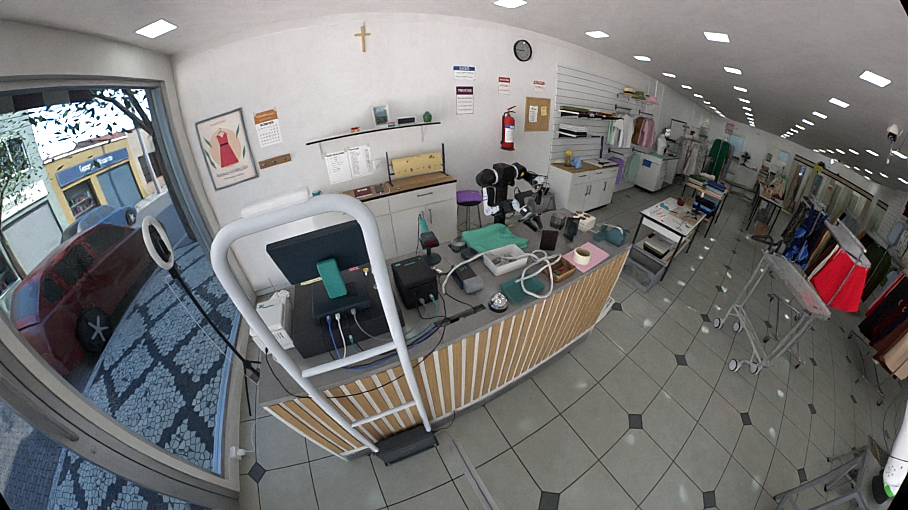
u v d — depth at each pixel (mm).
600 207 3863
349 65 1733
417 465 1110
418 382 914
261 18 1103
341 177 2201
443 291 1056
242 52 1257
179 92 1118
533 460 1093
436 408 1134
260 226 339
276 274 2314
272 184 1912
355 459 1115
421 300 963
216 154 1526
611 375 1486
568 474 985
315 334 754
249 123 1572
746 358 1218
